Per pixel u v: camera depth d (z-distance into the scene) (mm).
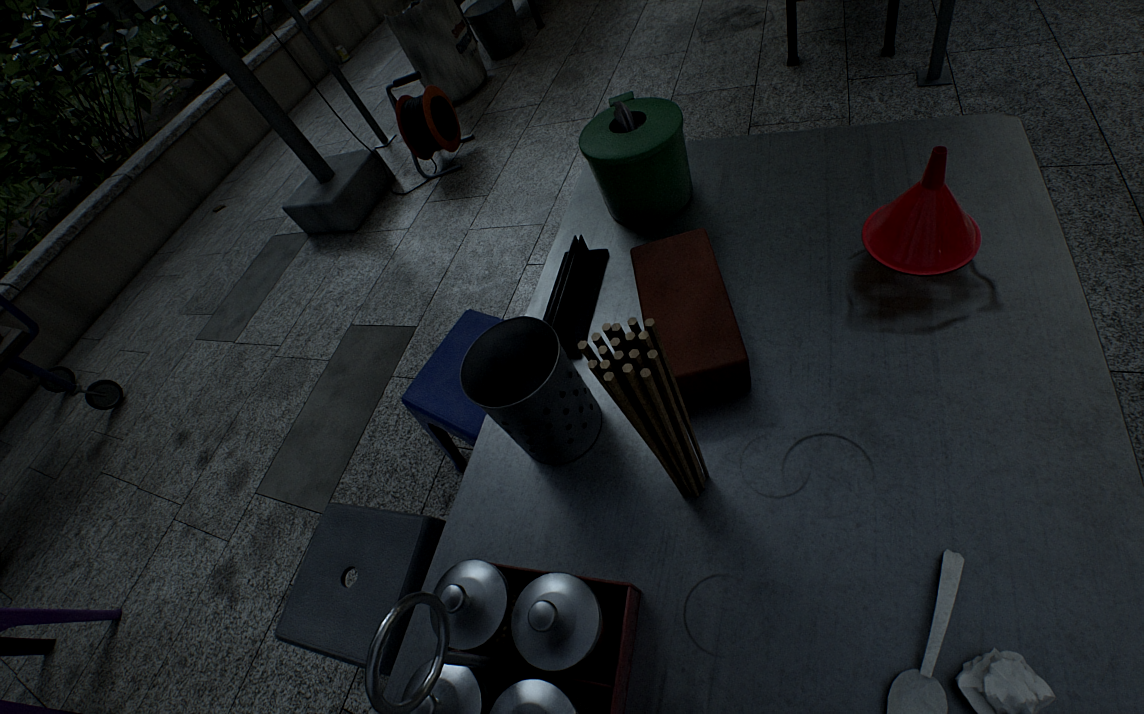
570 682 394
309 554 821
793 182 632
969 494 379
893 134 625
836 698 337
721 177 680
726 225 627
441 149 1995
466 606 369
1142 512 333
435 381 952
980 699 296
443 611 289
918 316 477
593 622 341
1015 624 325
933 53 1365
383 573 760
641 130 590
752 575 401
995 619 330
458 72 2252
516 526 492
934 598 350
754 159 680
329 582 780
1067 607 319
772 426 466
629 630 387
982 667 304
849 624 359
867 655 345
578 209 739
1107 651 299
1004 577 342
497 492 520
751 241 599
